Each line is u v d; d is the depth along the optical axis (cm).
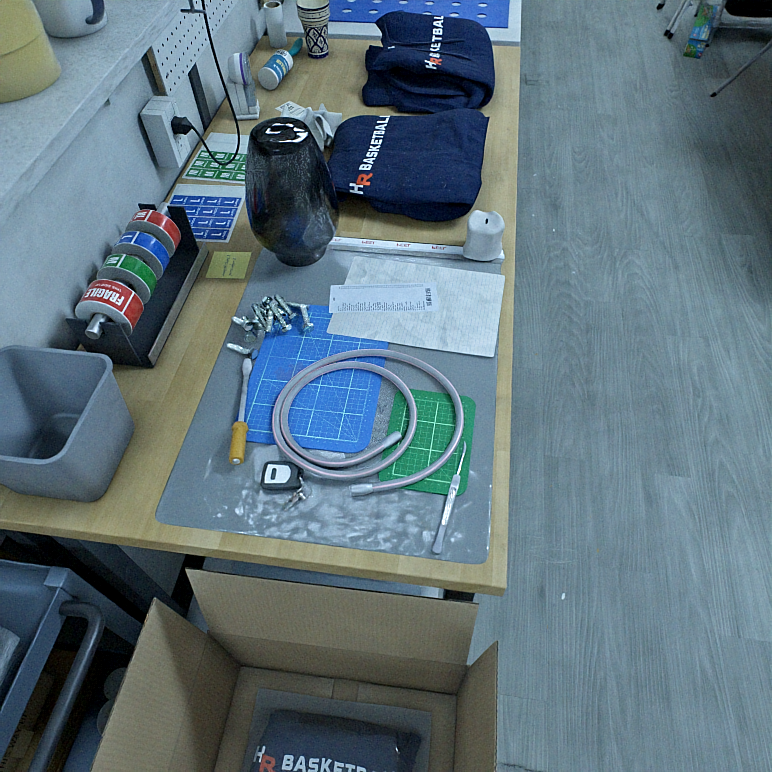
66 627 163.6
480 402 95.7
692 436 195.5
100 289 94.4
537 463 190.8
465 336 104.1
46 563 107.7
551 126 307.8
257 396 97.1
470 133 127.1
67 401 93.1
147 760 87.2
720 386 207.3
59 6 72.8
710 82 330.6
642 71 339.6
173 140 121.9
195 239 116.3
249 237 121.4
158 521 84.7
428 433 92.1
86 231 105.7
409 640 97.2
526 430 198.3
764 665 154.2
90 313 95.3
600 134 302.4
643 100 320.9
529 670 154.7
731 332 221.8
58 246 98.8
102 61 72.0
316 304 109.6
